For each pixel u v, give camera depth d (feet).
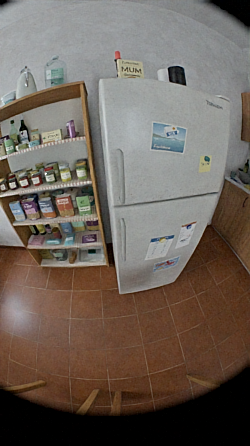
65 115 2.931
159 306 2.990
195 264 4.052
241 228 3.452
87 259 4.757
